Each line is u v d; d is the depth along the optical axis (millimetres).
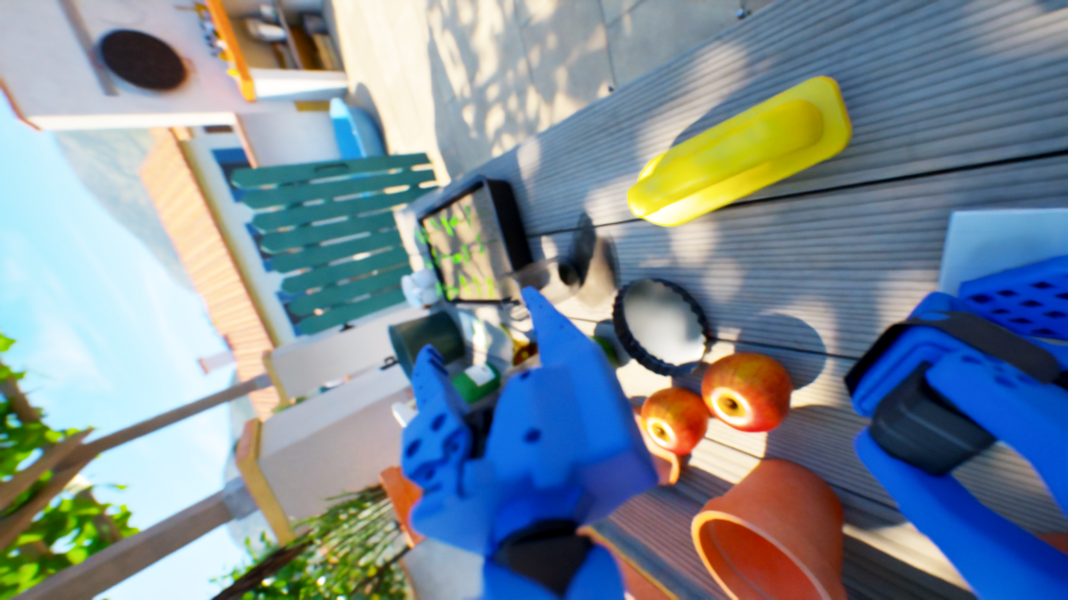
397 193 2311
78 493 1612
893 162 211
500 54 1671
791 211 260
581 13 1274
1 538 1089
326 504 927
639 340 423
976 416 115
